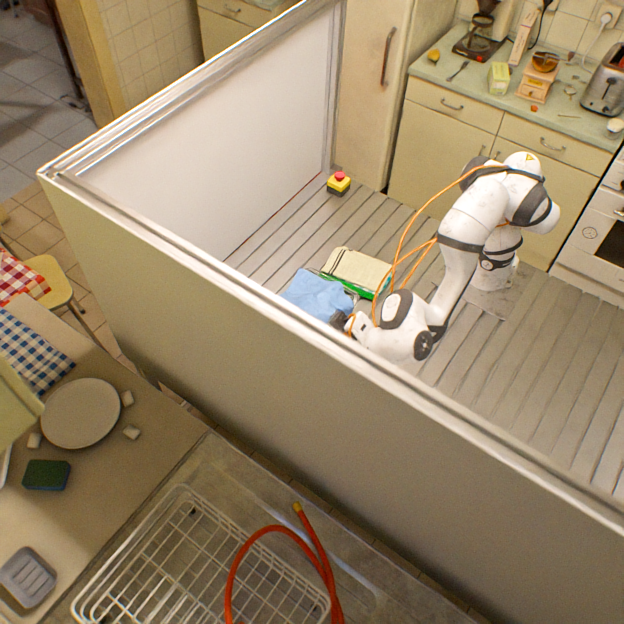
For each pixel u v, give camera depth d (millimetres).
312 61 1799
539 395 1672
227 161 1684
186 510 1324
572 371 1723
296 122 1906
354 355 914
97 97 3364
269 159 1879
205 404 1546
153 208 1508
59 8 2988
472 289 1896
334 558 1264
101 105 3399
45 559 1226
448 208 2947
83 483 1351
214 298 1028
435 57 2500
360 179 3123
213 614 1124
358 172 3096
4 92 3815
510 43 2648
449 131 2627
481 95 2394
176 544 1278
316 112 1986
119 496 1334
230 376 1265
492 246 1757
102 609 1196
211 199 1713
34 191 3243
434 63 2530
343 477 1264
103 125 3548
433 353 1765
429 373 1708
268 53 1588
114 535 1283
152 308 1273
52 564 1242
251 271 1933
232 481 1363
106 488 1345
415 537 1244
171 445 1412
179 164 1506
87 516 1305
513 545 970
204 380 1403
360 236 2043
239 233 1959
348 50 2601
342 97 2809
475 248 1273
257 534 1164
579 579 907
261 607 1184
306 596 1221
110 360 1555
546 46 2627
